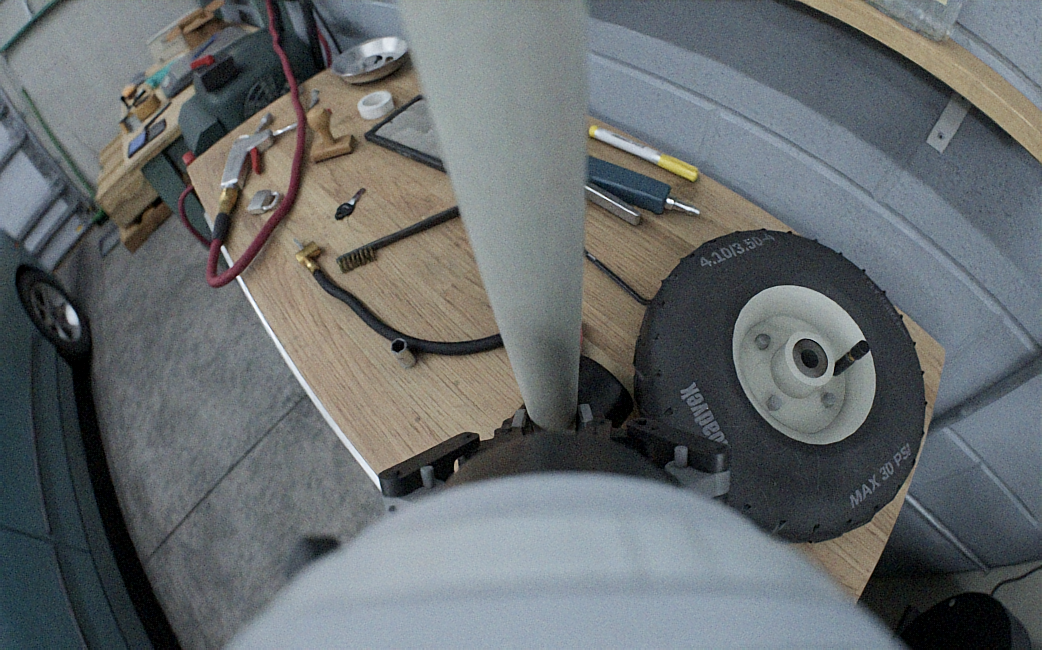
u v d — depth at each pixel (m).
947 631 0.189
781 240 0.312
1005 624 0.128
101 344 1.516
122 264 1.802
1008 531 0.343
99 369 1.438
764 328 0.309
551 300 0.102
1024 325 0.243
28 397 0.805
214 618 0.932
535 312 0.105
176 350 1.472
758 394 0.283
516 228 0.077
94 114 1.707
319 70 0.782
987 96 0.137
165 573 0.990
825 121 0.328
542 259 0.086
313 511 1.148
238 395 1.357
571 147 0.066
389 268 0.416
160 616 0.897
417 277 0.408
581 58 0.054
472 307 0.387
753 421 0.244
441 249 0.424
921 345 0.336
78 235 1.995
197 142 0.653
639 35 0.414
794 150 0.380
